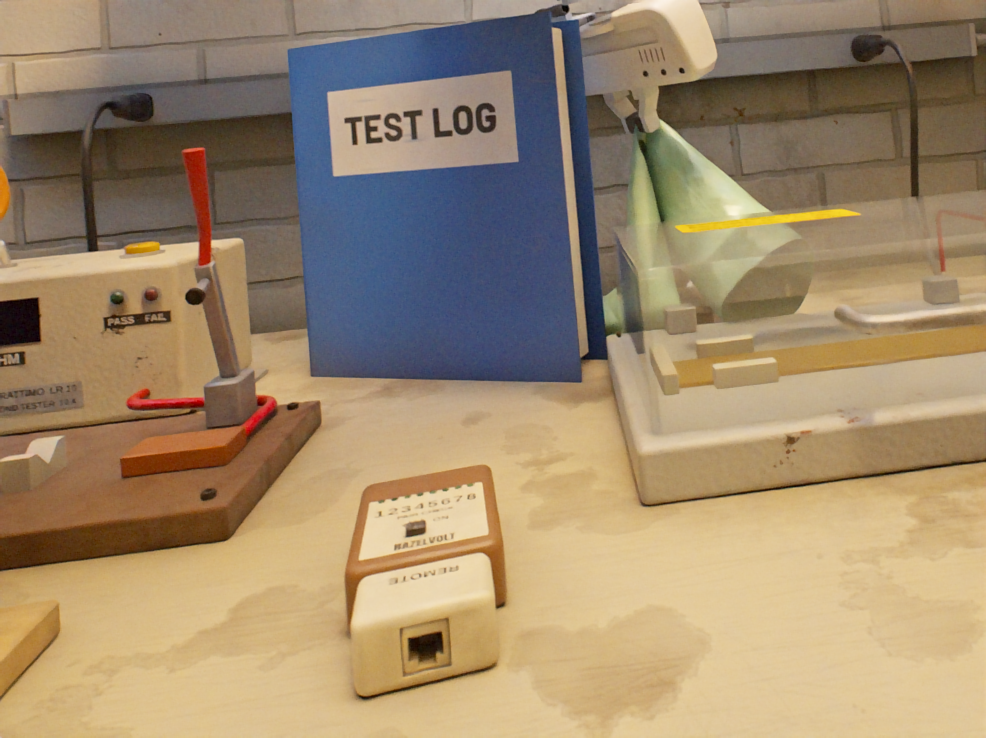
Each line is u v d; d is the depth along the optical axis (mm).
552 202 631
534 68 638
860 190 1012
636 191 713
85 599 368
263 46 953
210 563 391
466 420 561
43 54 929
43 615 331
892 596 316
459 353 658
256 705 286
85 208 784
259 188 944
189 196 937
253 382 564
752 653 290
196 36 946
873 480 416
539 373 634
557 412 561
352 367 692
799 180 1005
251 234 941
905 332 400
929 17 1031
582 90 688
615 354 587
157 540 409
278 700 287
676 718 261
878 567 337
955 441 424
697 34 670
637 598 330
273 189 946
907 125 1022
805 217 574
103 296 613
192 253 657
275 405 554
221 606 352
